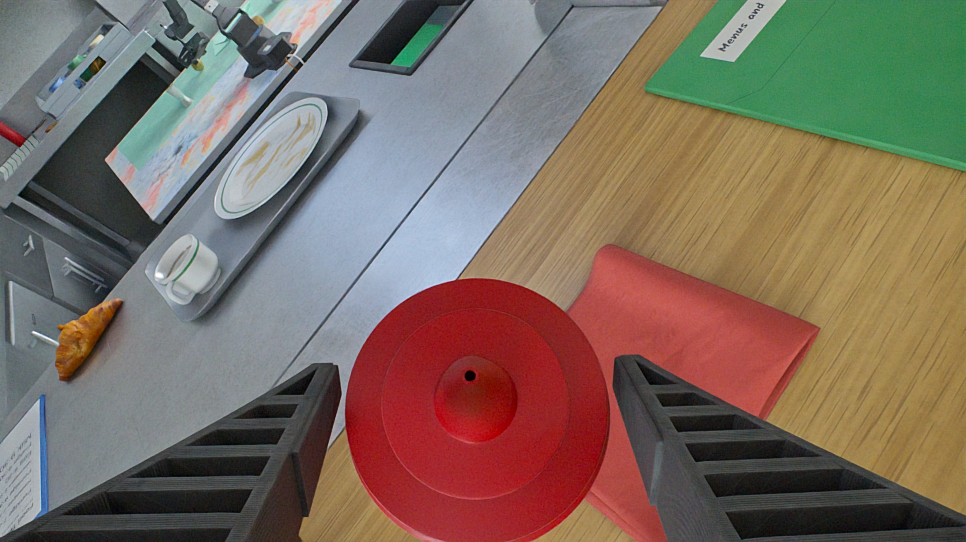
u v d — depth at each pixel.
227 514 0.078
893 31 0.474
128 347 0.968
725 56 0.563
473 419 0.083
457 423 0.088
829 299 0.398
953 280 0.363
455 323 0.106
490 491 0.098
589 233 0.549
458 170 0.715
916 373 0.348
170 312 0.950
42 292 2.073
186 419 0.755
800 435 0.364
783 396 0.382
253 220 0.951
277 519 0.086
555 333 0.115
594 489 0.412
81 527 0.076
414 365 0.104
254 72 2.006
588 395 0.111
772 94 0.507
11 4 2.857
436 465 0.099
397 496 0.106
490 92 0.773
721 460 0.095
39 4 2.920
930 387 0.340
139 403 0.847
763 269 0.436
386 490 0.107
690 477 0.084
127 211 3.446
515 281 0.568
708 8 0.626
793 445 0.092
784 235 0.441
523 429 0.101
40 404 1.040
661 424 0.098
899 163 0.421
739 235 0.462
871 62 0.470
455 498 0.106
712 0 0.630
